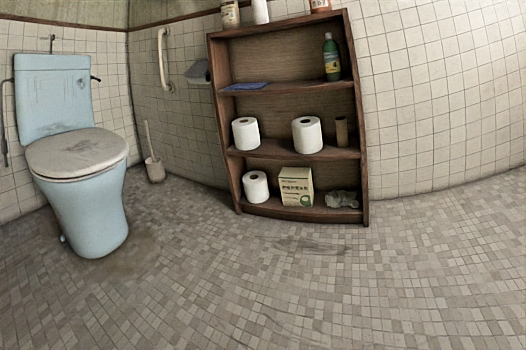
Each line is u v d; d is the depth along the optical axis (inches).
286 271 11.16
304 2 31.35
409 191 18.70
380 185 20.74
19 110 14.58
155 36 42.04
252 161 28.40
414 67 23.52
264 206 21.42
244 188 23.76
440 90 21.25
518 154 12.92
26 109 15.52
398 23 25.63
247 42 33.11
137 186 26.60
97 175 13.19
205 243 15.41
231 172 24.40
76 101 24.33
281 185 22.24
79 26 33.65
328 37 25.77
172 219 19.39
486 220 8.84
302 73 28.95
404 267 8.41
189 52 37.49
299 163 25.81
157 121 37.70
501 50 18.24
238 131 25.70
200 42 36.93
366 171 18.20
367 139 23.58
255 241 16.17
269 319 6.08
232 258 13.21
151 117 38.58
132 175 30.19
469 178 15.42
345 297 7.22
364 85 25.67
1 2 17.80
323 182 23.71
